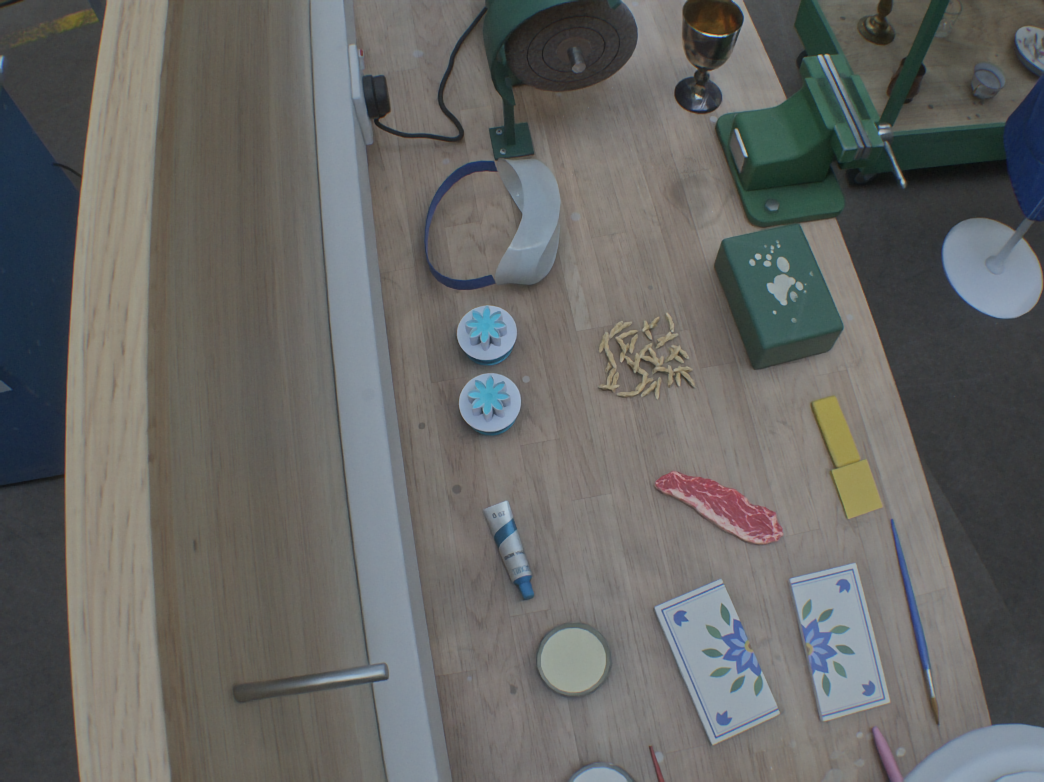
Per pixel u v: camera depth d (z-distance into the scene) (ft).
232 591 1.332
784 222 3.454
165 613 0.983
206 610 1.197
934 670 2.797
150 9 1.320
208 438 1.359
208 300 1.477
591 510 3.057
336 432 2.540
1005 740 1.640
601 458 3.127
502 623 2.917
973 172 7.152
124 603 0.955
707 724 2.738
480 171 3.510
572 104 3.728
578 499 3.073
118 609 0.952
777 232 3.233
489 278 3.257
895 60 6.600
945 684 2.776
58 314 5.369
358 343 2.698
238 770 1.167
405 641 2.357
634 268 3.411
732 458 3.113
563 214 3.512
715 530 3.017
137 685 0.918
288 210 2.333
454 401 3.222
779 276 3.160
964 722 2.721
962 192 7.070
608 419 3.181
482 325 3.188
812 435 3.137
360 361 2.675
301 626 1.716
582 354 3.279
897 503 3.029
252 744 1.256
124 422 1.040
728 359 3.258
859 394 3.192
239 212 1.785
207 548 1.257
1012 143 5.596
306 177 2.706
